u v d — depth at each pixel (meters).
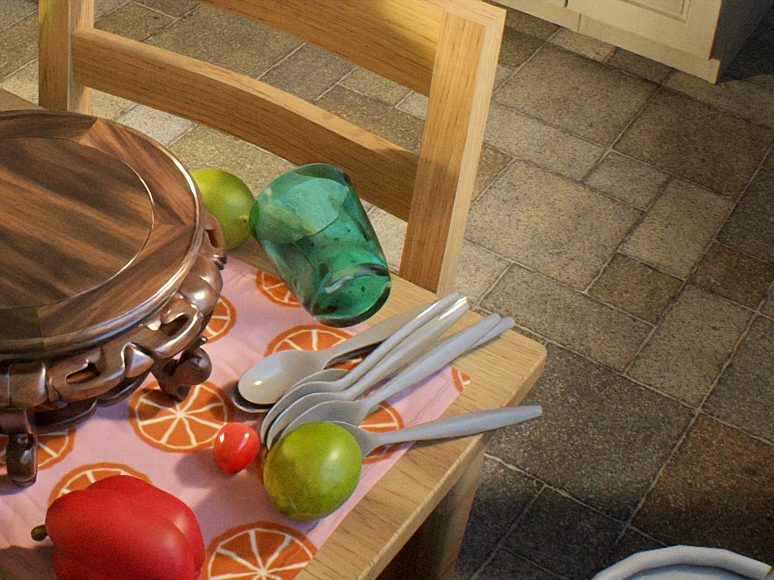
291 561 0.791
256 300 0.985
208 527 0.817
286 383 0.905
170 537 0.736
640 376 1.883
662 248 2.111
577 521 1.677
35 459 0.829
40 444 0.879
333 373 0.897
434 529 0.988
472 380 0.907
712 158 2.299
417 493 0.829
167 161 0.903
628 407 1.835
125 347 0.793
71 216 0.860
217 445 0.844
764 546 1.608
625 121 2.404
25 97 2.551
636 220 2.173
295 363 0.911
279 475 0.794
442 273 1.017
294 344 0.946
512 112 2.444
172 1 2.819
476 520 1.694
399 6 0.959
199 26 2.733
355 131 1.042
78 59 1.187
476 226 2.185
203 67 1.125
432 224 1.001
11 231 0.850
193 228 0.845
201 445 0.873
